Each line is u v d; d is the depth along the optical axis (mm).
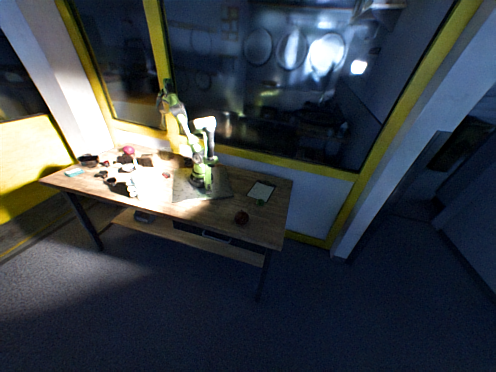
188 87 5588
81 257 1763
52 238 1894
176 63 5332
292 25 4242
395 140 1308
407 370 1381
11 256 1743
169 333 1379
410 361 1419
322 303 1627
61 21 1504
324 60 4402
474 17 990
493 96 5206
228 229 1125
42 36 1428
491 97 5220
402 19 1802
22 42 1443
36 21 1394
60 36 1510
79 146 1868
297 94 4892
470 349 1536
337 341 1441
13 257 1736
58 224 2021
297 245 2064
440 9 1279
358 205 1609
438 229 2469
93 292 1550
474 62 991
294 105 5045
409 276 1927
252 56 4724
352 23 2898
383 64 1918
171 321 1432
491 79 1009
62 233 1942
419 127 1170
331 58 4353
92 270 1679
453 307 1753
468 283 1955
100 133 1901
